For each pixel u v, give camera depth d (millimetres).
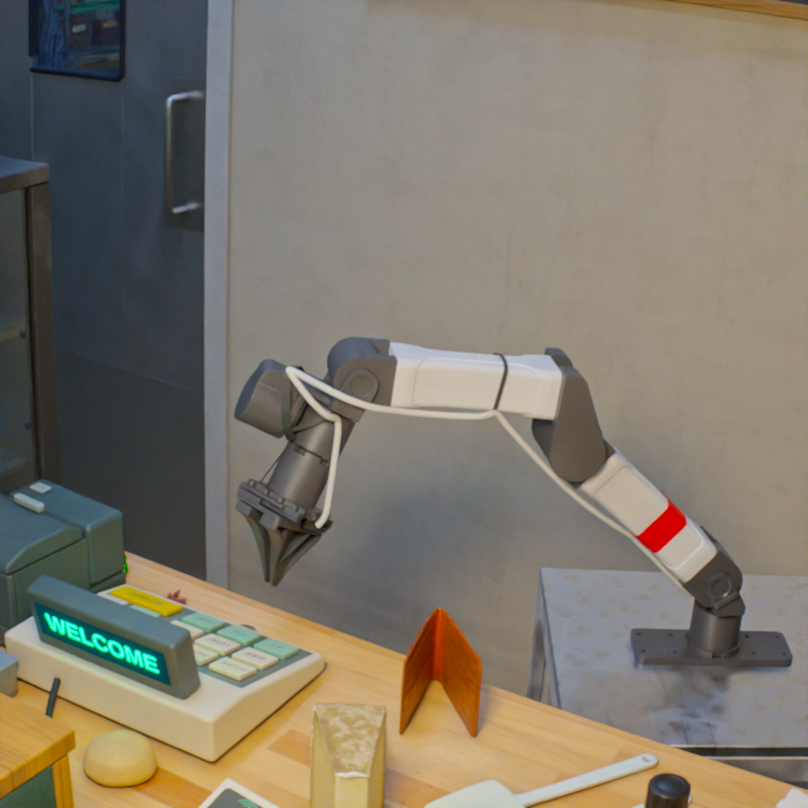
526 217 2395
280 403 1445
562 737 1368
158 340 3020
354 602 2864
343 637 1529
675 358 2328
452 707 1411
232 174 2697
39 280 1565
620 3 2185
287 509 1440
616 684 1606
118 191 2954
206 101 2659
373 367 1437
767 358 2240
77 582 1503
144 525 3218
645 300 2325
